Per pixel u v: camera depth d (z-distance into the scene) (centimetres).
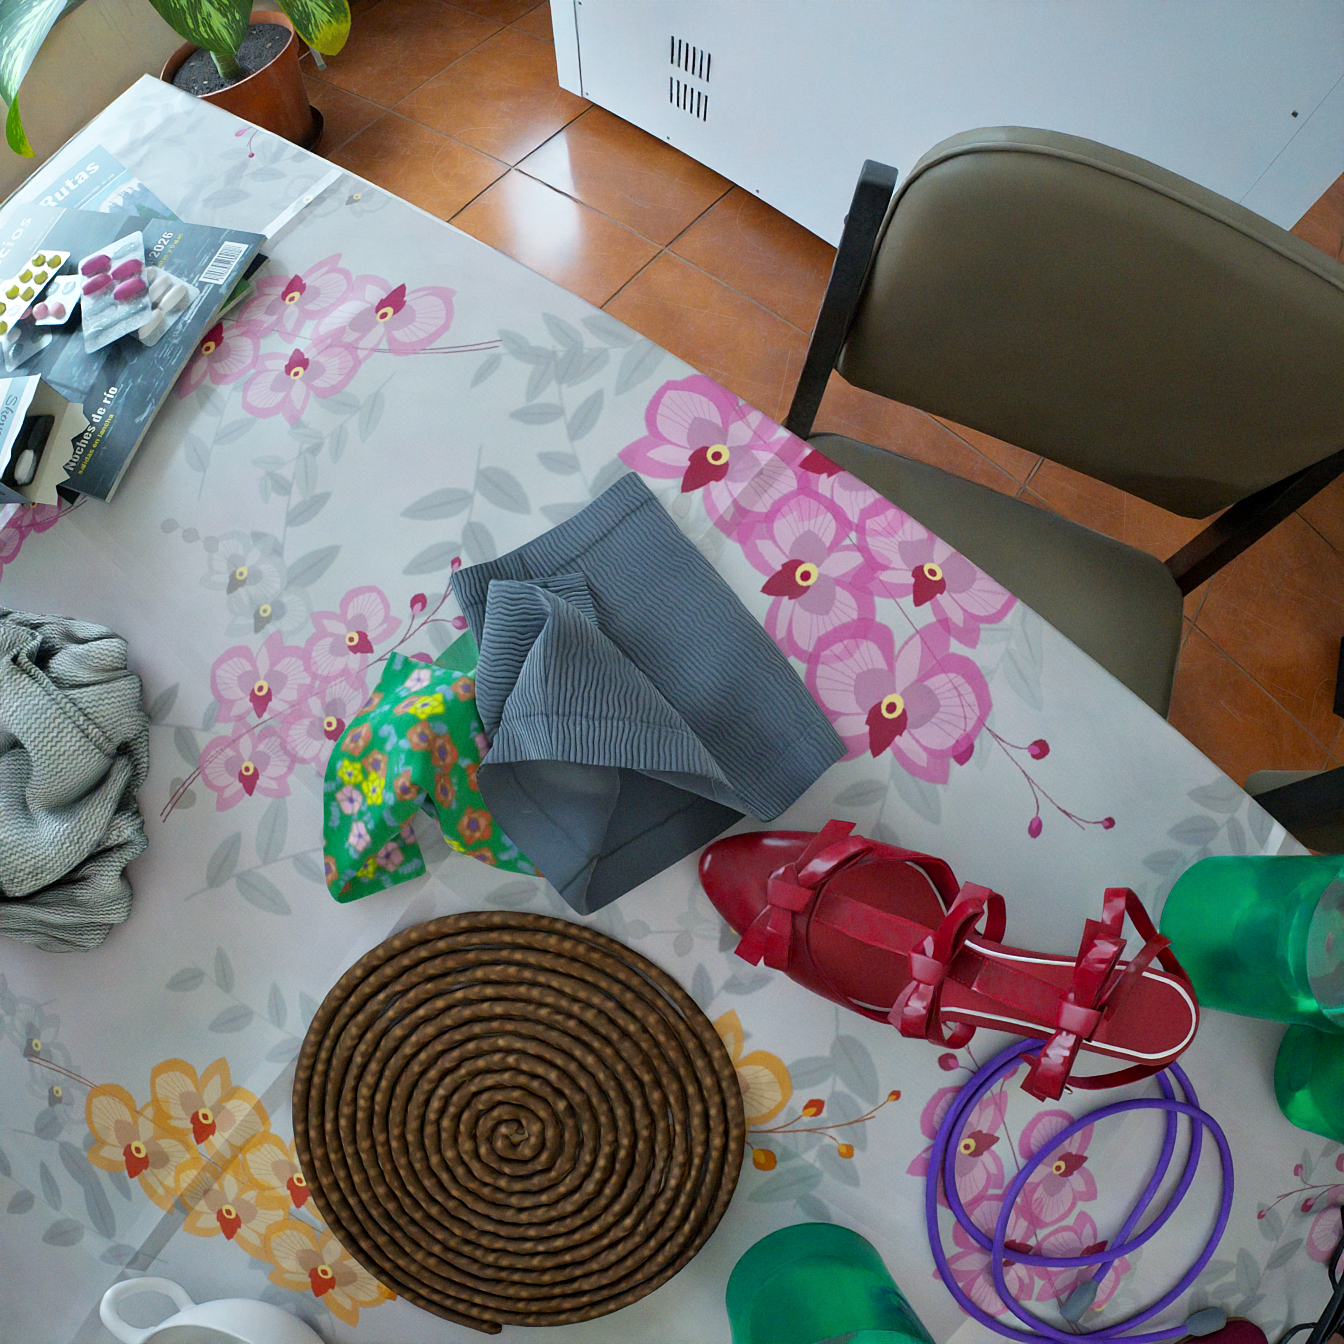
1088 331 49.0
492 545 41.3
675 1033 36.3
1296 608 121.2
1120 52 66.4
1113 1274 33.0
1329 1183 33.5
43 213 46.1
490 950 36.4
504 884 37.7
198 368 43.9
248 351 44.1
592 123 141.6
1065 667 39.9
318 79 146.8
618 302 131.3
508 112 142.6
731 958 37.0
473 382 43.3
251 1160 34.3
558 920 36.8
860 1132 35.2
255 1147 34.4
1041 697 39.6
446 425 42.8
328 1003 35.5
